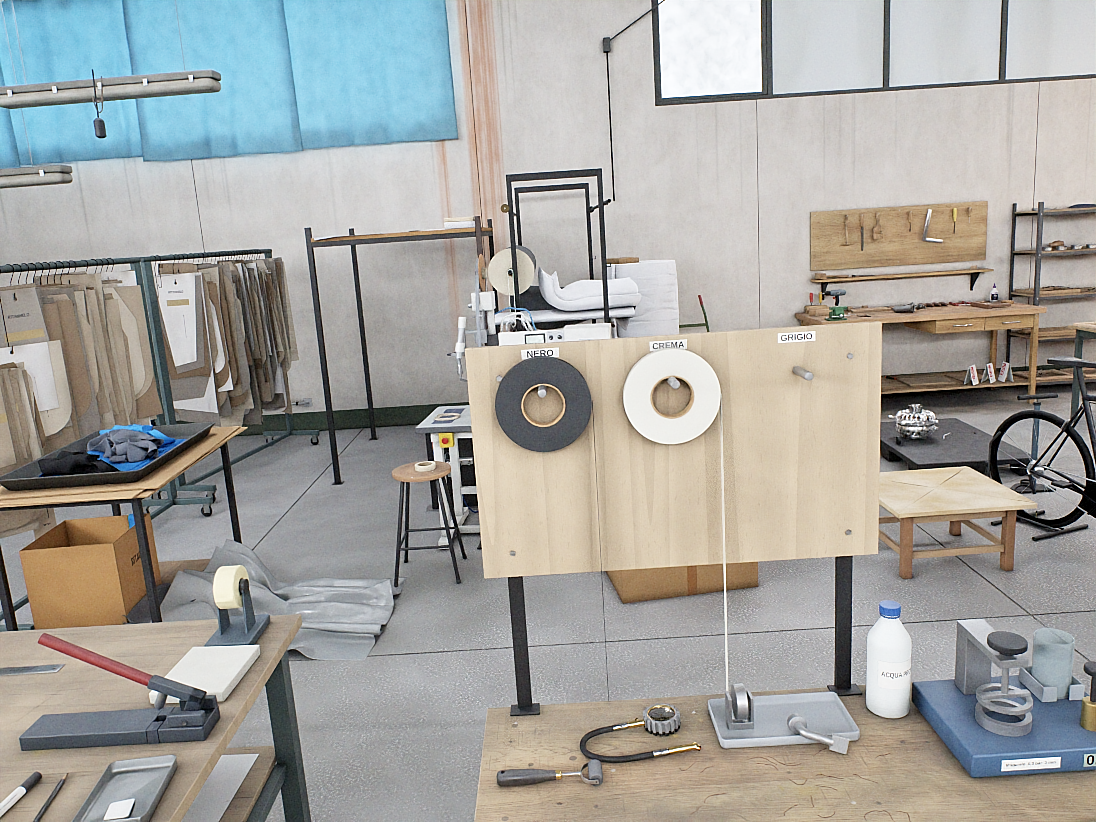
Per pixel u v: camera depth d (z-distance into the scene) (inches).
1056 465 225.82
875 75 306.29
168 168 307.84
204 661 72.57
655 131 305.92
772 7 301.47
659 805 55.12
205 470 279.37
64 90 178.18
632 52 300.39
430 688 134.41
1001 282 317.46
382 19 294.12
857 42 303.97
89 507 245.77
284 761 82.74
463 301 318.13
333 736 122.92
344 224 312.18
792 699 65.61
